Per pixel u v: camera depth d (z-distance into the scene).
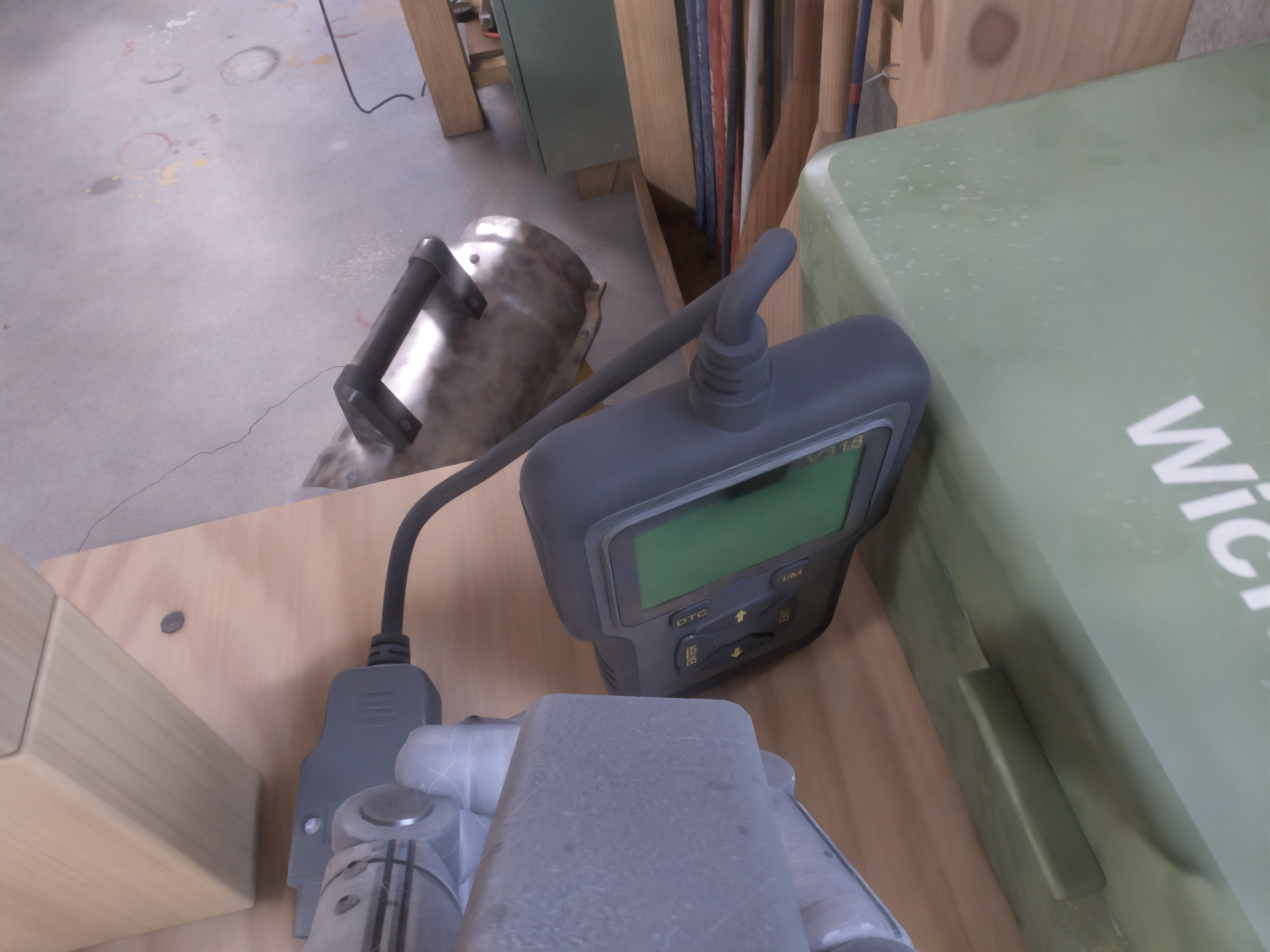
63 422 1.730
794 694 0.281
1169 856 0.147
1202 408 0.194
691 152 1.729
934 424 0.205
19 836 0.211
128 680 0.228
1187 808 0.148
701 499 0.181
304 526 0.345
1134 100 0.257
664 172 1.749
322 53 2.445
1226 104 0.251
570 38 1.668
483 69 2.052
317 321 1.806
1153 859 0.150
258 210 2.056
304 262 1.922
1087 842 0.174
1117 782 0.157
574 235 1.859
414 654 0.307
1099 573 0.174
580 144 1.819
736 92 1.209
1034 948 0.222
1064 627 0.170
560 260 1.296
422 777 0.113
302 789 0.255
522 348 1.226
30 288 1.994
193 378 1.755
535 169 1.844
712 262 1.729
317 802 0.253
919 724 0.271
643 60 1.587
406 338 1.216
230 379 1.740
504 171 2.021
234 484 1.582
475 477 0.269
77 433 1.707
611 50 1.697
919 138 0.260
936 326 0.217
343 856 0.102
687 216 1.819
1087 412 0.197
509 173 2.014
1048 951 0.213
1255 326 0.205
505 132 2.111
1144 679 0.162
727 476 0.181
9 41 2.740
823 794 0.263
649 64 1.594
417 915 0.090
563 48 1.679
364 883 0.095
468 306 1.191
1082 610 0.171
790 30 1.097
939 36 0.332
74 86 2.518
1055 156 0.248
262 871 0.271
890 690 0.278
